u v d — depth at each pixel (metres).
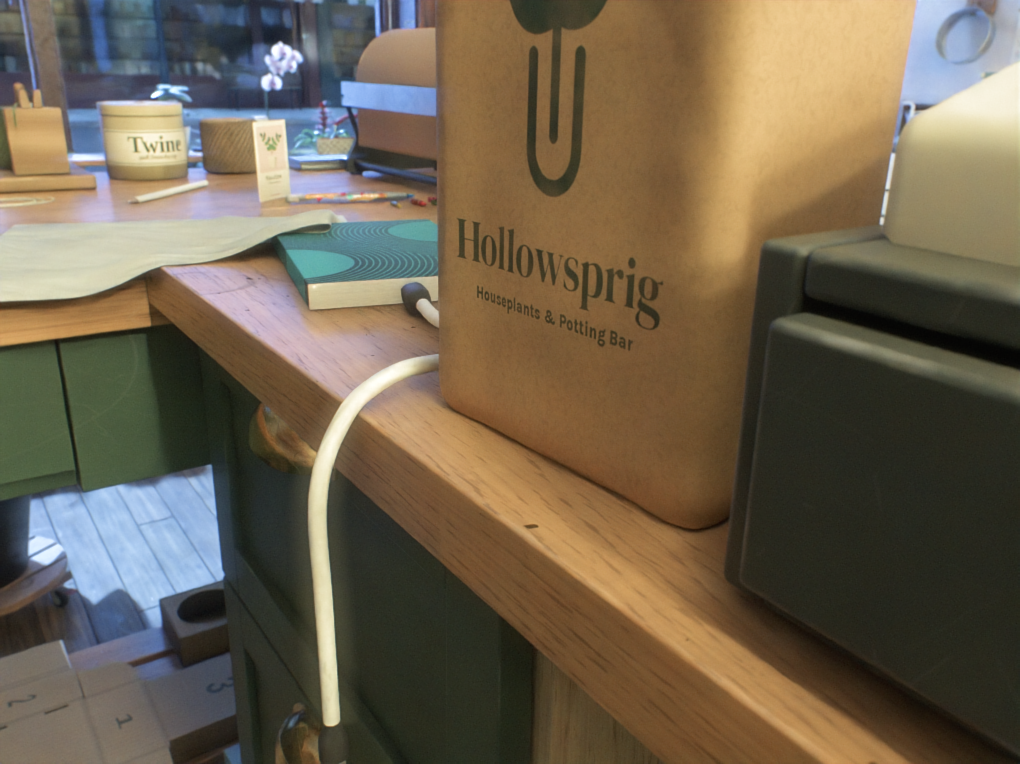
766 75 0.235
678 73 0.244
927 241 0.203
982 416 0.162
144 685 1.213
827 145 0.264
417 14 3.451
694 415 0.265
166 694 1.197
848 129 0.268
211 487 2.316
